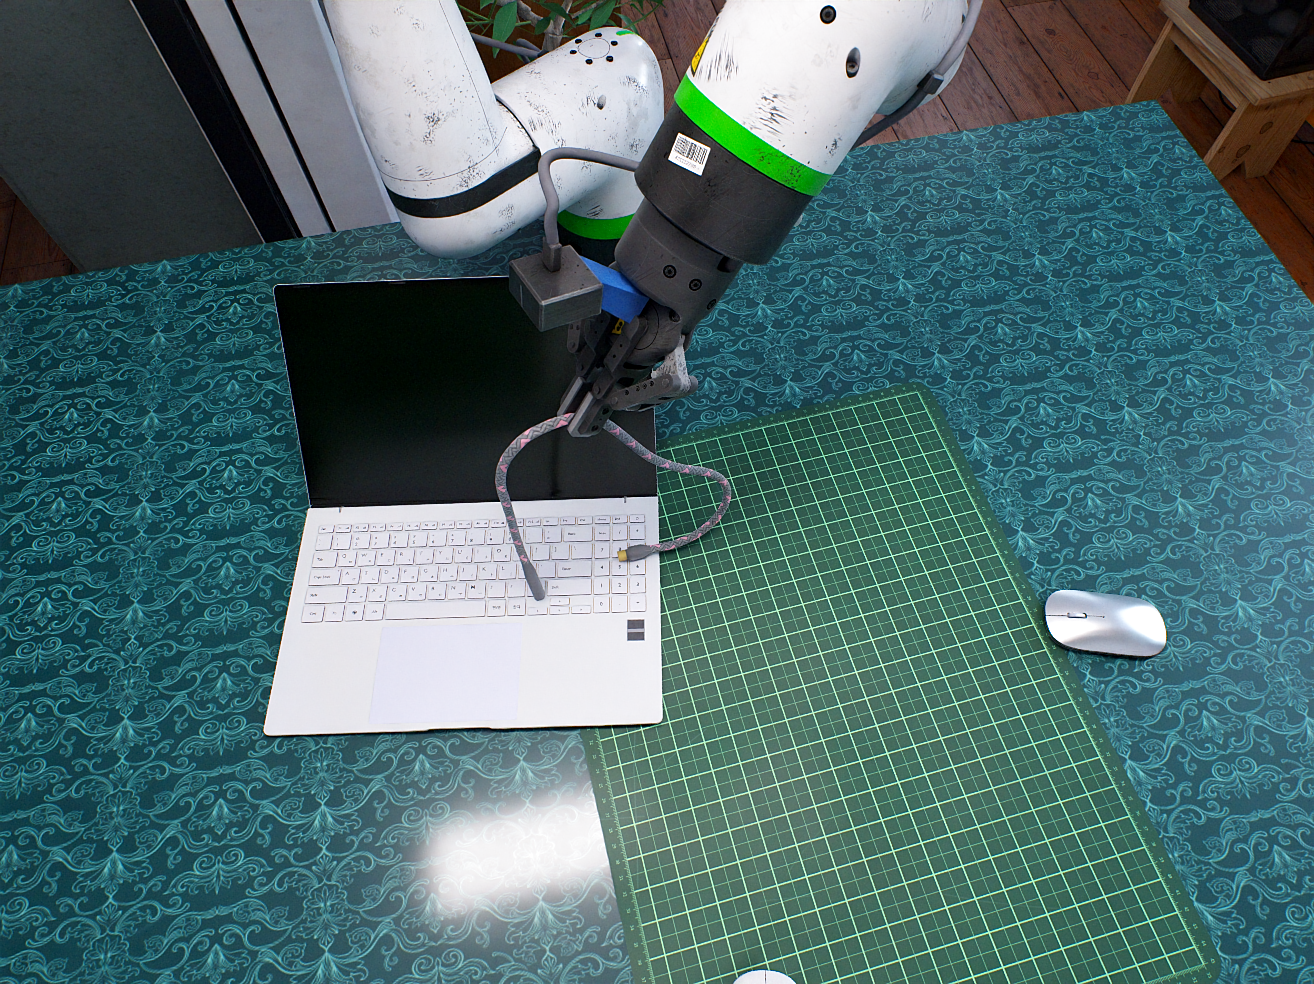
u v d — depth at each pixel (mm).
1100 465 917
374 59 707
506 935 706
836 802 751
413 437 874
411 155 766
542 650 811
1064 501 897
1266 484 904
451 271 1061
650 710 781
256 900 721
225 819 753
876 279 1048
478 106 766
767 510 892
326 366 852
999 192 1118
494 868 731
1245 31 1915
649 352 571
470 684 797
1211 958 690
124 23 1329
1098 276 1046
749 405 960
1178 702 794
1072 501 897
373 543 870
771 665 812
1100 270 1051
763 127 470
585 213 964
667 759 771
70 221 1593
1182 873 724
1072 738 776
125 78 1399
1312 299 1975
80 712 800
